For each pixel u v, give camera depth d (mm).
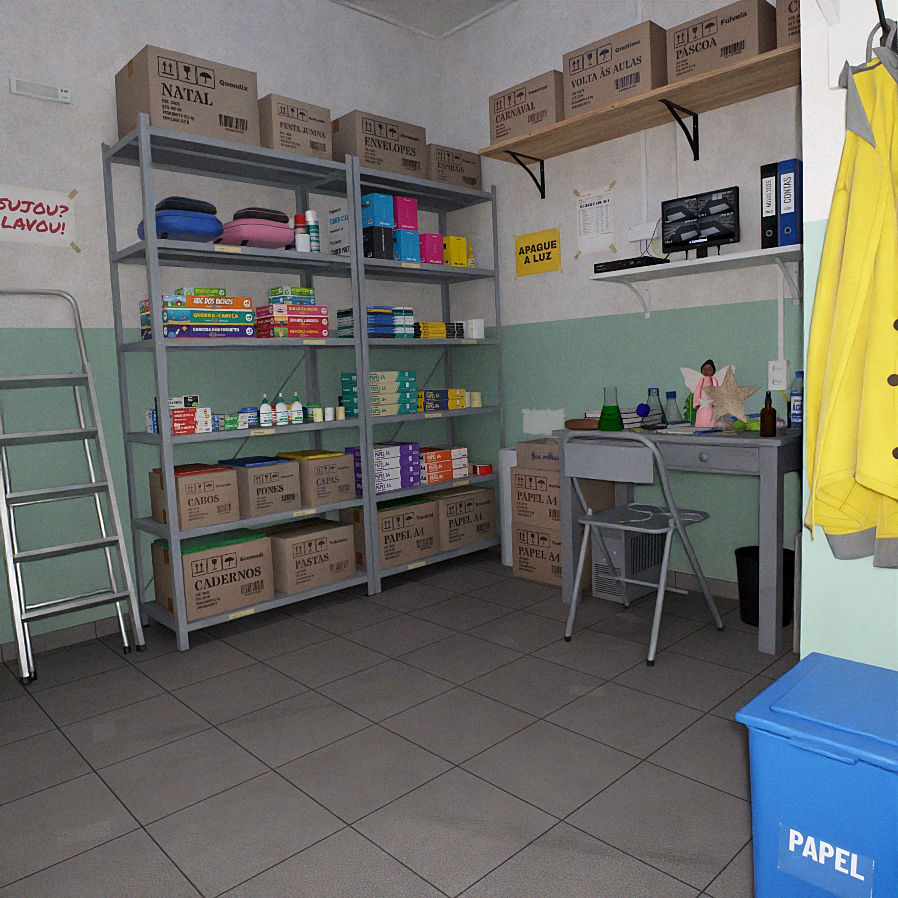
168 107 2604
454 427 4181
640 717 2061
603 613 2953
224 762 1904
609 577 2776
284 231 2986
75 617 2837
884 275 1034
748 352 2925
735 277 2933
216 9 3122
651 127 3124
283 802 1712
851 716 1020
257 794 1749
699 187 3005
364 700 2248
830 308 1093
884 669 1186
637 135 3188
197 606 2780
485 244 3916
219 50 3142
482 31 3779
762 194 2561
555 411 3681
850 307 1055
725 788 1690
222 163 3026
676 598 3099
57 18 2686
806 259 1246
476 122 3875
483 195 3719
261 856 1515
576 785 1736
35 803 1729
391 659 2567
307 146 3039
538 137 3212
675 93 2731
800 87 2671
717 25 2562
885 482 1028
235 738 2033
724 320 2985
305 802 1709
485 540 3891
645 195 3178
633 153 3212
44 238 2700
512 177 3732
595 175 3368
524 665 2467
